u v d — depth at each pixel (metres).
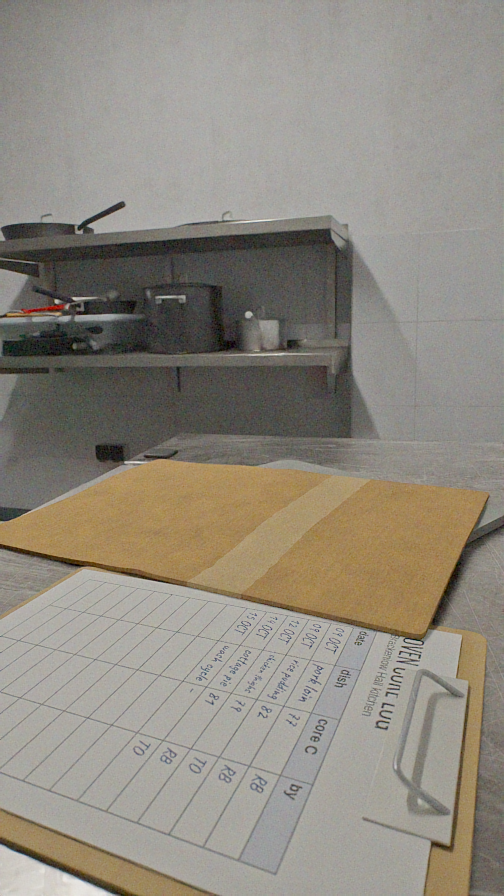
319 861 0.220
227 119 2.307
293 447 0.933
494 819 0.241
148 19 2.312
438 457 0.841
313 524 0.543
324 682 0.327
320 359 1.935
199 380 2.565
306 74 2.193
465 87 1.896
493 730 0.292
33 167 2.580
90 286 2.617
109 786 0.259
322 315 2.357
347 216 2.257
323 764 0.267
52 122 2.512
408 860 0.219
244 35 2.226
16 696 0.323
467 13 1.852
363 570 0.448
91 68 2.416
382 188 2.027
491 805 0.248
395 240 2.046
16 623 0.402
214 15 2.241
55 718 0.304
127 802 0.250
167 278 2.473
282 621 0.394
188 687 0.326
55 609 0.420
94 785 0.259
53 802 0.251
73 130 2.493
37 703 0.317
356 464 0.816
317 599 0.413
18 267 2.502
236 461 0.854
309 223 1.855
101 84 2.418
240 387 2.518
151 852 0.226
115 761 0.273
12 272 2.713
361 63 1.965
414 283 2.058
